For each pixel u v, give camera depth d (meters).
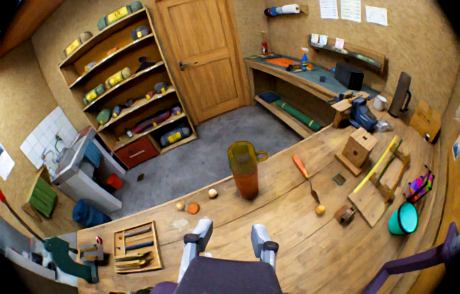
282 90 2.283
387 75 0.617
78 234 0.360
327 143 0.510
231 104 2.453
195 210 0.424
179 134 2.012
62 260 0.137
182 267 0.054
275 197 0.412
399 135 0.412
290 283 0.224
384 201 0.266
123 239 0.353
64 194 0.894
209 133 2.164
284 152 0.528
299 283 0.217
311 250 0.273
